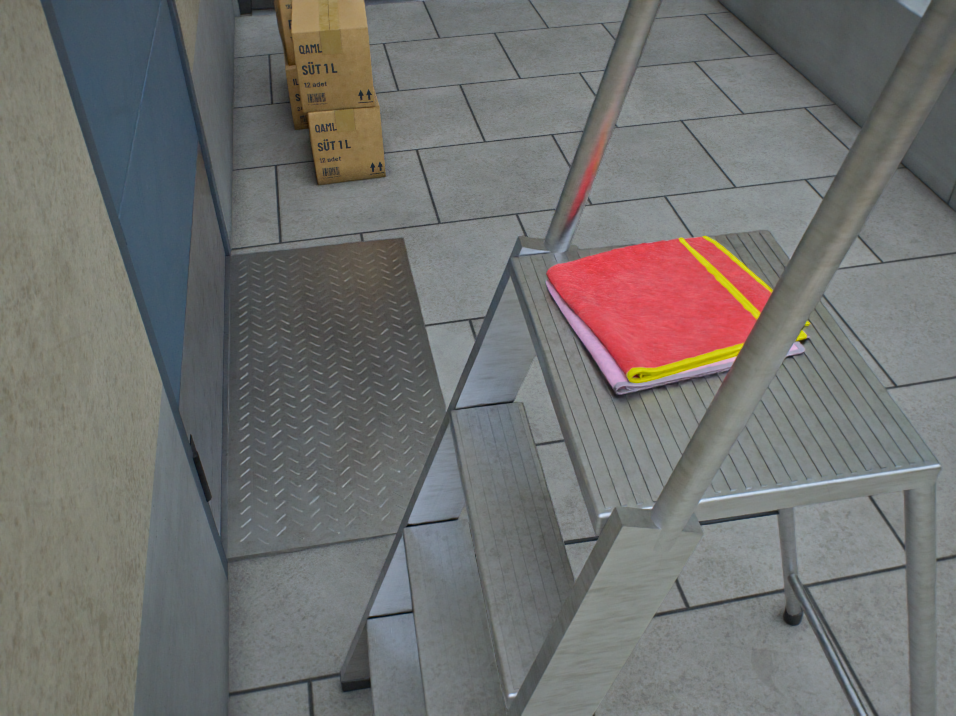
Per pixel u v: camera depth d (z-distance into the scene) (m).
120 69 1.262
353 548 1.549
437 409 1.800
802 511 1.593
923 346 1.922
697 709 1.319
